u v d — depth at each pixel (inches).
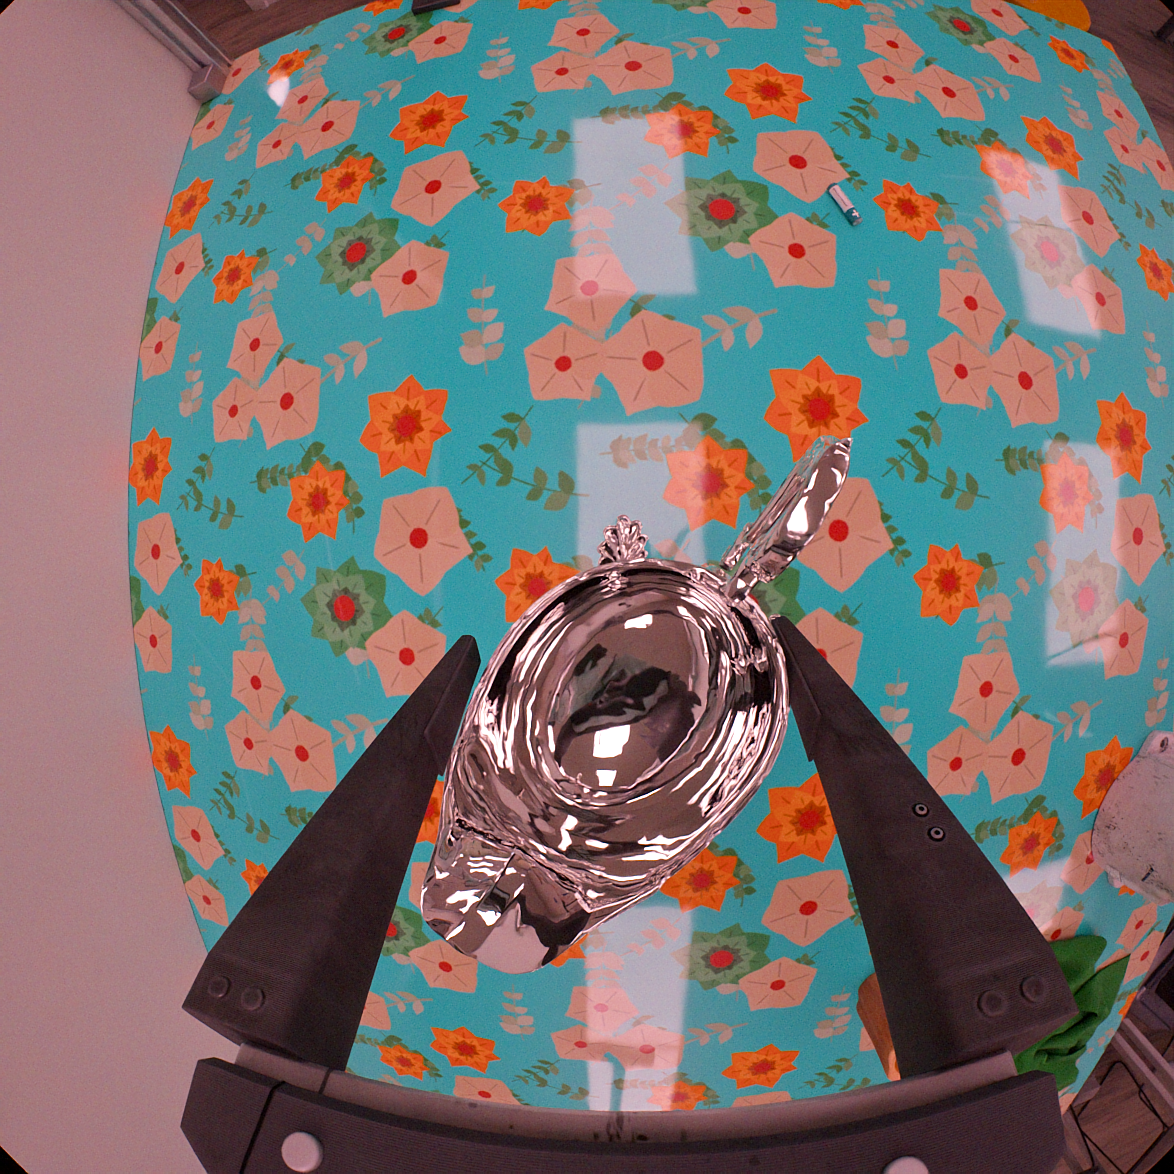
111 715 17.50
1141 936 13.97
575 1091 17.90
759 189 14.87
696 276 15.39
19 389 12.54
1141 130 11.57
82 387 15.59
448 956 18.03
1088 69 11.65
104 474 17.36
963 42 12.80
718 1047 16.89
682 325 15.56
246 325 17.54
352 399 17.08
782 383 15.29
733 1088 16.95
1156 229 12.23
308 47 16.59
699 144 14.99
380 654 17.46
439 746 5.32
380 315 16.78
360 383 17.01
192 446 18.15
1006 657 14.77
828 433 15.21
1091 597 14.14
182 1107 14.36
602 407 16.04
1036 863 14.83
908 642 15.24
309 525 17.55
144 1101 12.49
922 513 14.95
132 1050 13.31
